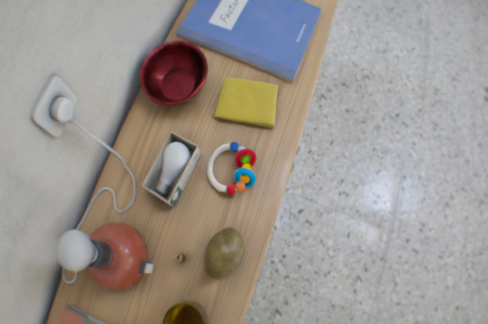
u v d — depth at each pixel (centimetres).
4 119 36.2
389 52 176.6
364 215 148.0
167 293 58.8
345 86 168.6
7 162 38.8
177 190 61.2
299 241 144.3
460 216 147.7
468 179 153.8
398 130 161.5
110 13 52.7
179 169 61.6
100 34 52.2
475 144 160.2
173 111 70.1
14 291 45.7
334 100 165.8
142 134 68.4
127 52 63.5
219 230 62.6
